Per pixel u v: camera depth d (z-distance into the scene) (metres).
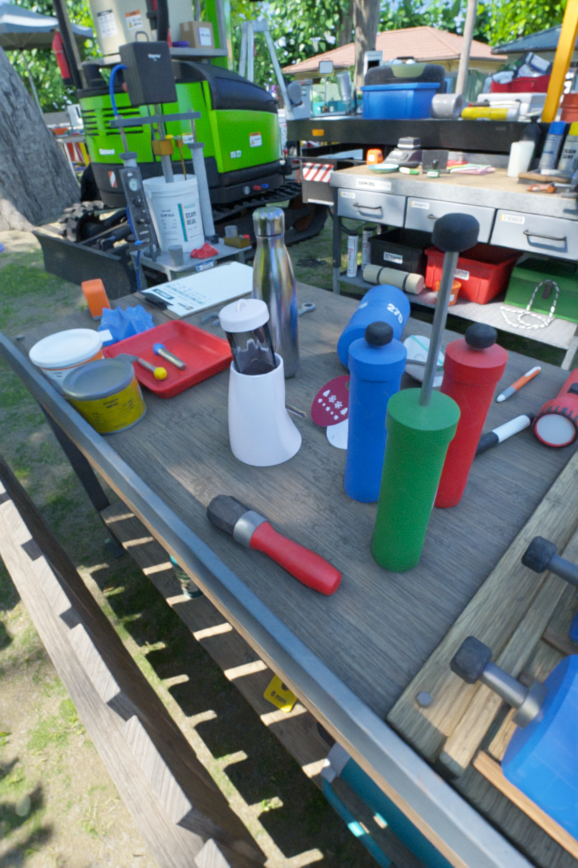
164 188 2.122
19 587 0.594
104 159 2.940
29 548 0.498
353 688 0.337
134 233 2.173
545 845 0.248
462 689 0.321
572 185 1.324
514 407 0.614
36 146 5.136
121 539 1.121
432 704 0.315
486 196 1.596
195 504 0.499
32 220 5.181
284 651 0.311
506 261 1.900
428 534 0.450
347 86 2.740
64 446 1.039
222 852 0.280
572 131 1.645
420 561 0.425
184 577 0.916
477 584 0.402
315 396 0.610
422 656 0.354
